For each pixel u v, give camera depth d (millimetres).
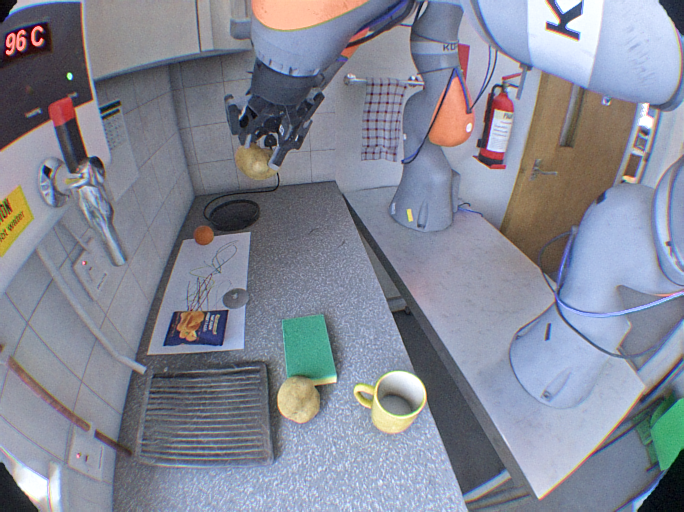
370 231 961
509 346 592
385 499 348
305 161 1144
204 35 311
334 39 225
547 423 430
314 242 879
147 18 272
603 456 871
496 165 1145
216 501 331
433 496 345
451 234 949
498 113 1029
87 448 283
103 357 419
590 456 861
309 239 891
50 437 219
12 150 118
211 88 901
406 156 918
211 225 948
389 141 1064
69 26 148
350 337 610
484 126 1092
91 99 215
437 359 1520
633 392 423
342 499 350
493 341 607
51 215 170
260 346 587
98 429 338
